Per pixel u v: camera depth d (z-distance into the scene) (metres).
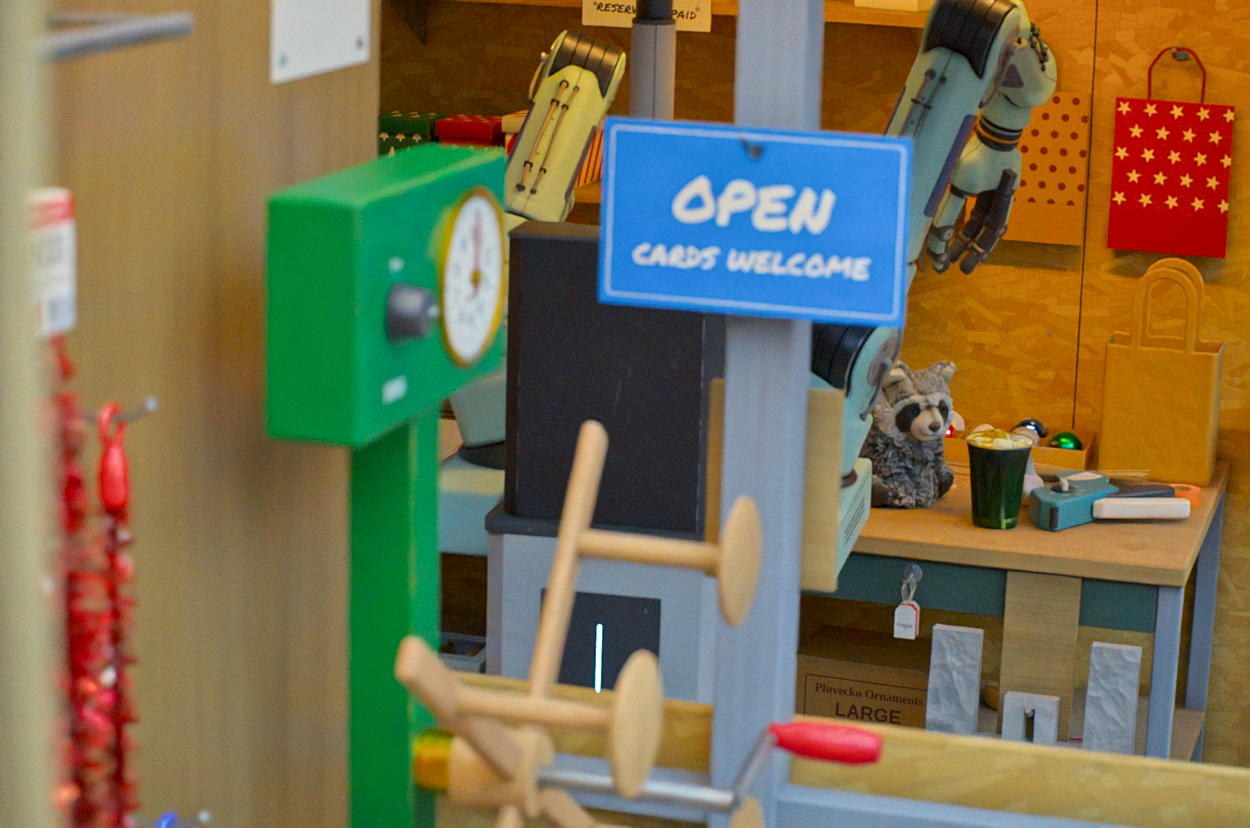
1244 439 4.160
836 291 1.903
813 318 1.912
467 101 4.433
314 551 1.782
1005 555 3.656
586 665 3.186
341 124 1.760
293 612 1.758
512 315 3.150
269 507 1.707
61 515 1.224
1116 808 2.006
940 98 3.221
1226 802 1.979
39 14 0.505
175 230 1.547
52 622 1.261
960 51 3.212
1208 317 4.140
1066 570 3.635
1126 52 4.099
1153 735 3.657
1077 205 4.134
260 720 1.722
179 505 1.585
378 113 4.484
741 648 2.014
